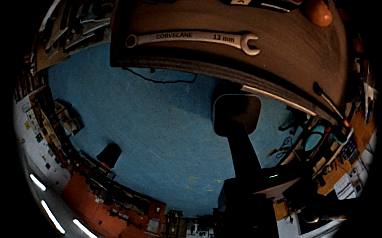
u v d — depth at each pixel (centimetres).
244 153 70.2
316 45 7.0
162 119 132.2
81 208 146.8
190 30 10.2
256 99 83.7
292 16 6.2
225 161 163.3
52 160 134.5
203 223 462.6
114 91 117.9
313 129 64.2
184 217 626.0
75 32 35.6
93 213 170.8
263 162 163.0
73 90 121.6
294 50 9.0
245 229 16.5
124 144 169.3
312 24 5.3
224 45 10.7
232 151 81.0
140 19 9.2
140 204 325.9
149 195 326.7
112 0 18.3
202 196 259.8
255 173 29.6
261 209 21.5
